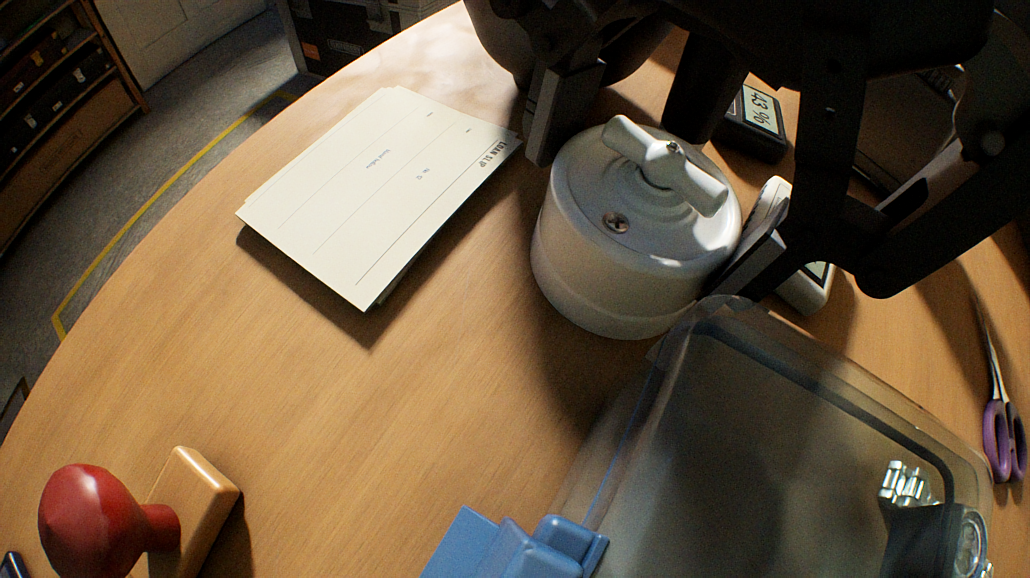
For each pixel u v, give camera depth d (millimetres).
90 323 130
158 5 1402
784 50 56
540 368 135
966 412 126
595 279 118
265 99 1532
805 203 71
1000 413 117
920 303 157
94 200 1256
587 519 67
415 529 109
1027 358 142
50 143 1091
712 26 64
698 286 114
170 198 1254
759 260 89
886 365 139
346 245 147
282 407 123
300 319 138
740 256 94
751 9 56
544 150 125
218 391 123
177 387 122
